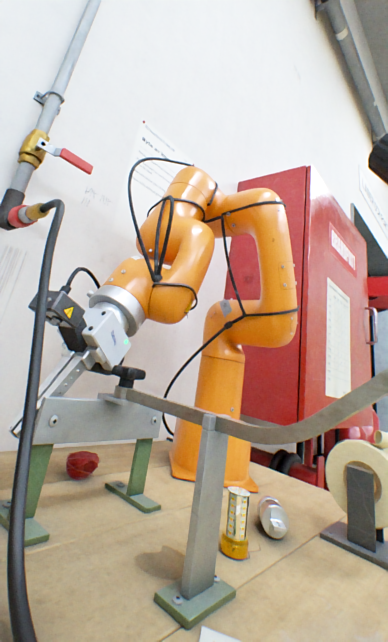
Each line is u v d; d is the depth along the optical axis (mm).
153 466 508
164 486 437
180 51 900
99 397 365
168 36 866
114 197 665
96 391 582
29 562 244
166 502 389
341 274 993
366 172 2690
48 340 528
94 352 368
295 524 395
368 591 287
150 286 431
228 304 593
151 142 767
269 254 523
